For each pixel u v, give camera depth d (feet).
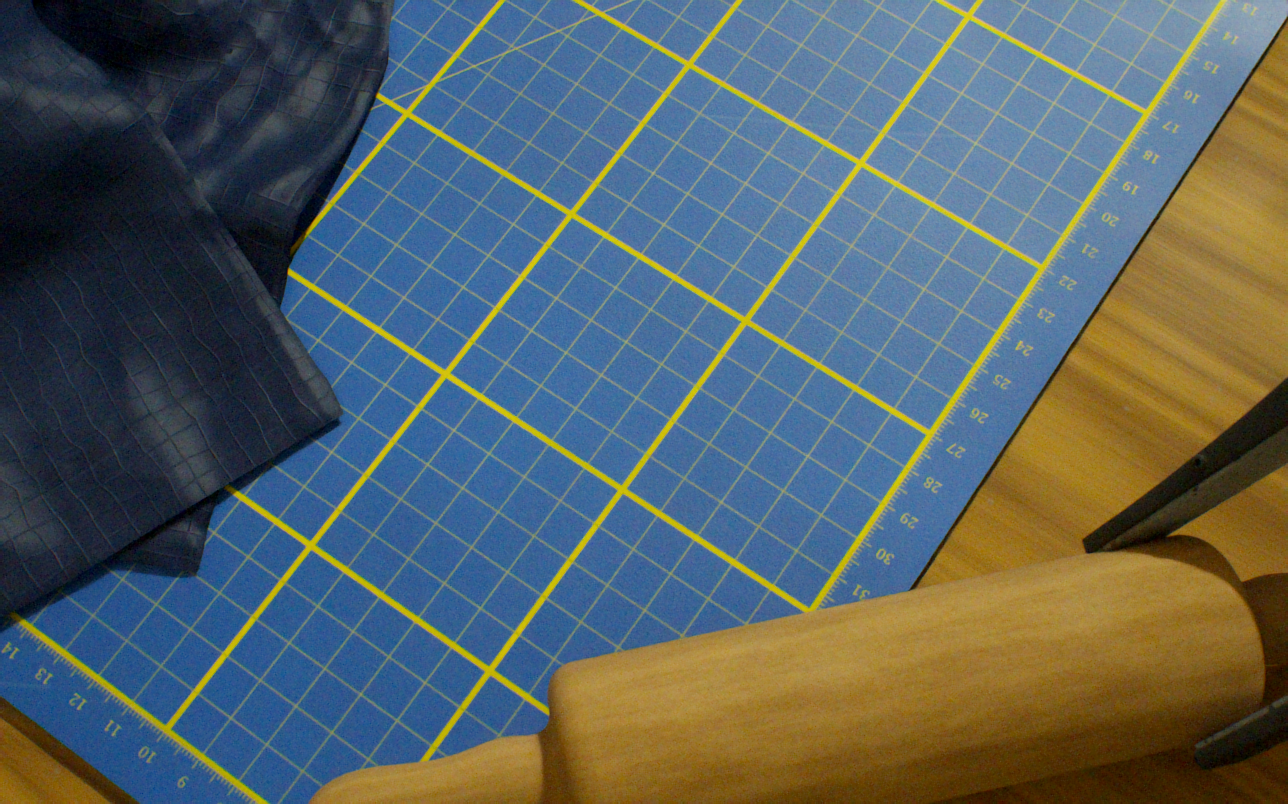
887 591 1.243
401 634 1.245
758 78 1.403
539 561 1.261
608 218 1.362
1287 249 1.342
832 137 1.381
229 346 1.316
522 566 1.260
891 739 1.078
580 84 1.408
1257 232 1.349
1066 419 1.298
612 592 1.251
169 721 1.229
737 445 1.288
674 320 1.328
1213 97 1.380
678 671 1.094
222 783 1.211
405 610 1.252
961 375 1.302
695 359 1.315
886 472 1.276
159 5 1.395
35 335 1.327
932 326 1.317
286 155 1.360
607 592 1.251
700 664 1.097
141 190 1.329
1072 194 1.354
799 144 1.379
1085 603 1.106
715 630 1.237
